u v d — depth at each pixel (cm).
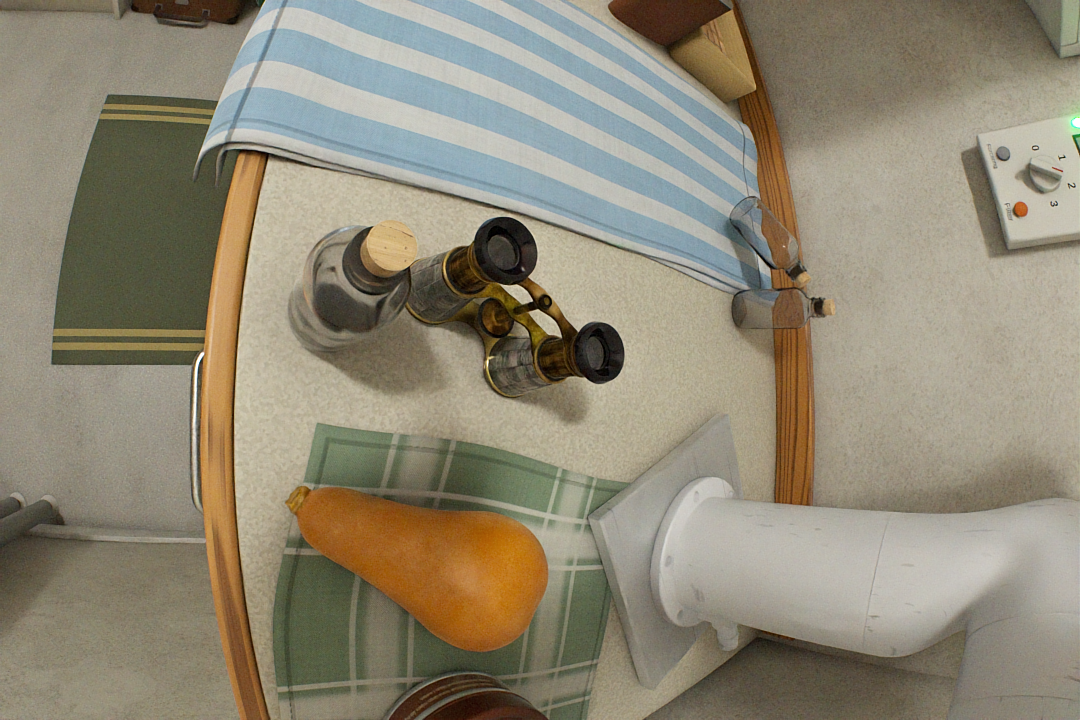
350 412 20.3
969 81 26.8
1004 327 27.7
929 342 34.4
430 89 23.3
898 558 18.7
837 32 38.9
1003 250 27.2
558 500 27.4
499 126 26.2
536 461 26.6
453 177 23.9
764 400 45.7
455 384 23.8
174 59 72.4
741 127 47.5
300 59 17.9
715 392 39.3
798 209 46.7
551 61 29.6
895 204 36.8
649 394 33.4
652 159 35.9
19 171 49.5
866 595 19.1
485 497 24.3
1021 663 9.6
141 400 72.4
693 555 29.3
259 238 17.9
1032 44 19.2
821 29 40.6
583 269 30.1
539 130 28.3
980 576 14.8
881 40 34.4
